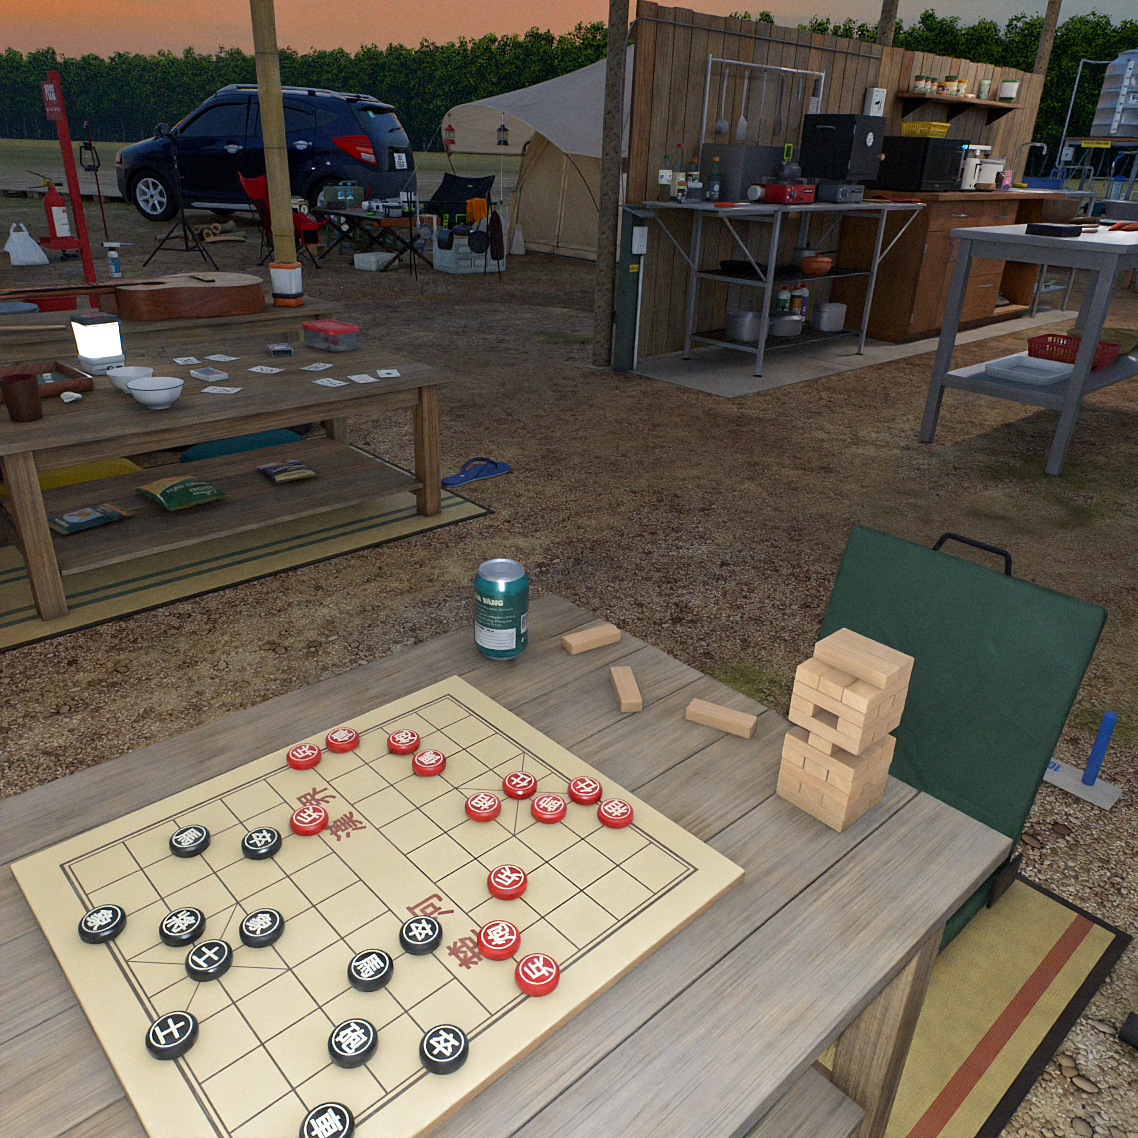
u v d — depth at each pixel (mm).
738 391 4446
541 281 7794
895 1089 1031
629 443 3621
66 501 2536
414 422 2730
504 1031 665
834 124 4798
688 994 715
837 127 4791
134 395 2198
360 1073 631
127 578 2370
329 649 2088
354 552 2578
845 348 5531
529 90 8664
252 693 1913
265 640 2115
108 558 2211
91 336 2463
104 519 2390
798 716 890
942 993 1280
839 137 4797
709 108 4666
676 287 4955
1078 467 3539
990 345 5815
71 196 4483
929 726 1523
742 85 4771
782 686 2011
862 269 5779
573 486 3142
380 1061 640
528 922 759
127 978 695
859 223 5713
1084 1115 1128
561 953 731
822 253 5203
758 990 720
